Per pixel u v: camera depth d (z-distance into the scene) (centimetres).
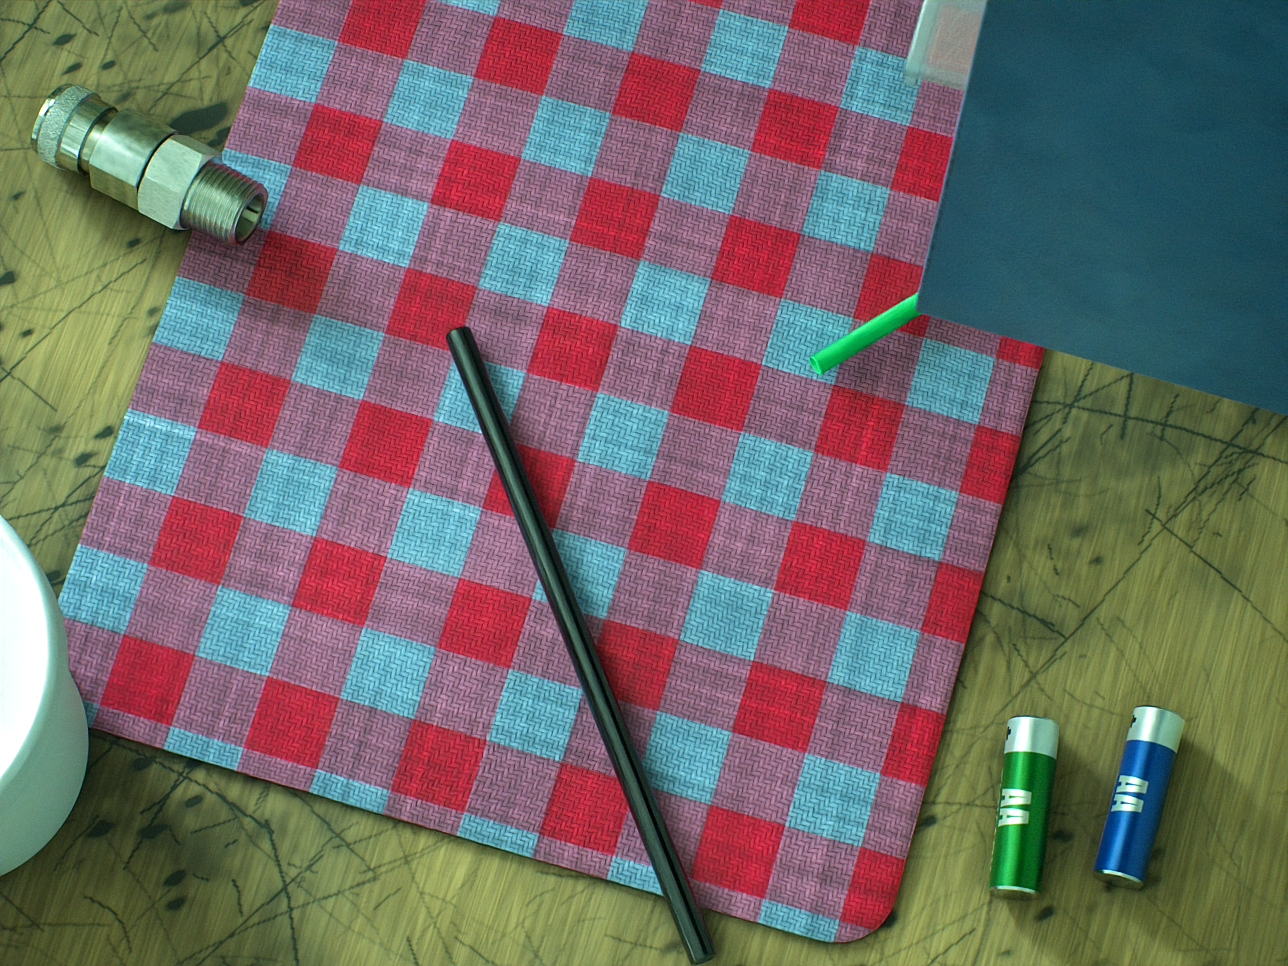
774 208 92.6
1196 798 87.2
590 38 94.3
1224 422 90.8
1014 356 91.2
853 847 86.5
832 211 92.6
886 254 92.2
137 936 85.8
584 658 87.3
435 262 92.0
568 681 88.0
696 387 90.8
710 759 87.3
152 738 87.4
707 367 91.0
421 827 86.8
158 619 88.5
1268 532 89.7
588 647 87.5
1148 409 90.9
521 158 93.1
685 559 89.1
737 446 90.2
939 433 90.4
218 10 94.8
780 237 92.3
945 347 91.2
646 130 93.4
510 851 86.5
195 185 90.4
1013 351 91.2
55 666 77.7
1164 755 86.2
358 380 90.8
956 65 94.1
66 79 94.1
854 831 86.6
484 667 88.1
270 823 86.8
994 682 88.2
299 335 91.2
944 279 57.6
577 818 86.7
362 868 86.4
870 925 85.8
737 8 94.7
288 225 92.3
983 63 49.3
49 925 85.8
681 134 93.3
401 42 94.3
